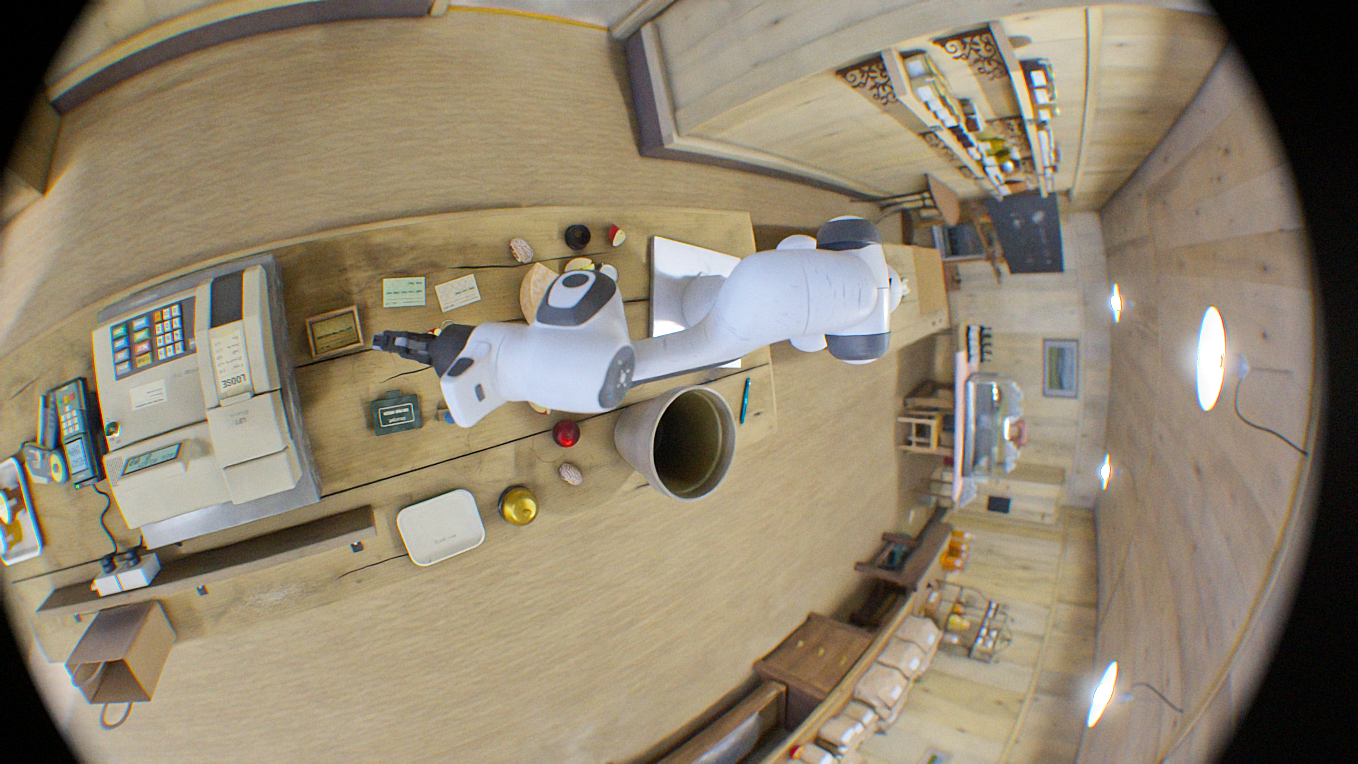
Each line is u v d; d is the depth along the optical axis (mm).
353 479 701
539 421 941
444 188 1584
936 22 866
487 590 1770
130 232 704
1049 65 718
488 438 872
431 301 786
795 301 475
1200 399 594
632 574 2255
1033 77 797
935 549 3677
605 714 2176
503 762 1763
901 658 2735
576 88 1904
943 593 3975
